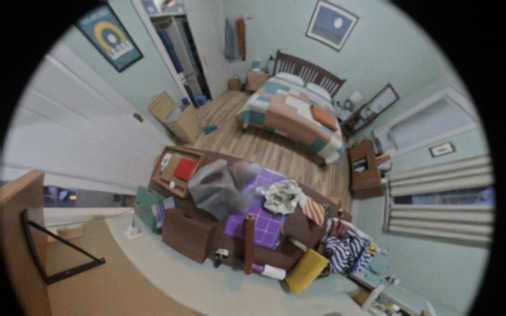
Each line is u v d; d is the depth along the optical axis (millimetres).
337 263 198
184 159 322
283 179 341
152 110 416
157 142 720
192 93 808
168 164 339
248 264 221
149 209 251
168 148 332
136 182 662
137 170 619
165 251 252
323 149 855
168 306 80
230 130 1245
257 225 334
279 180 341
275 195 325
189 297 135
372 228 625
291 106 659
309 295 218
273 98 664
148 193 254
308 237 335
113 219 149
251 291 238
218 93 1193
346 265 182
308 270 233
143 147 562
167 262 210
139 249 166
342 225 268
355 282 231
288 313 141
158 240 280
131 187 618
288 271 328
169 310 72
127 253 115
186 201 338
